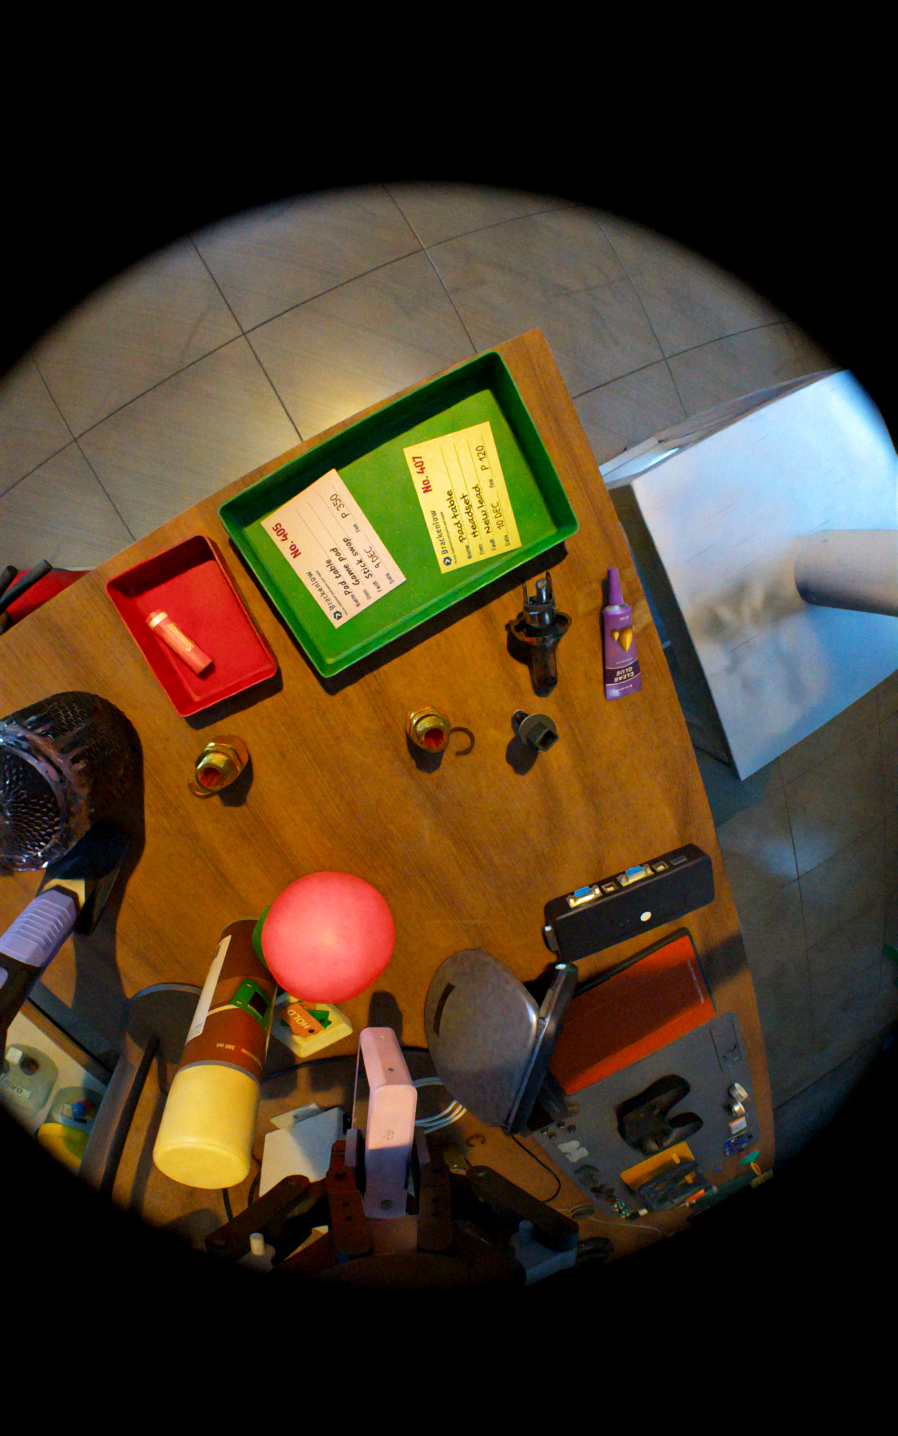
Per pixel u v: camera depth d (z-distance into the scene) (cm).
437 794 39.8
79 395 84.4
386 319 88.3
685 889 43.5
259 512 31.2
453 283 87.3
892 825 152.8
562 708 38.8
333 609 33.8
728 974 52.5
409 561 33.5
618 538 35.0
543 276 88.5
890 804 149.3
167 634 31.5
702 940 49.8
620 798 42.3
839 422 47.9
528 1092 34.5
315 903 32.8
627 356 95.8
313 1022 44.7
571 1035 50.3
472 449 31.5
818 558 49.5
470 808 40.6
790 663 57.0
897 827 153.7
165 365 85.3
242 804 37.8
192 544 30.1
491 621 35.8
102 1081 46.0
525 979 47.8
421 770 38.9
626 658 36.9
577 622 36.7
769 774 136.2
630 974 48.4
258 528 31.5
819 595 51.2
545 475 31.4
